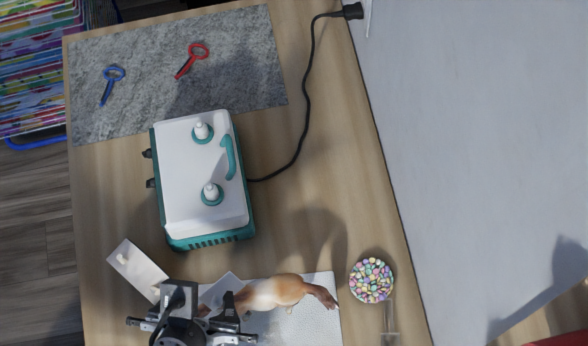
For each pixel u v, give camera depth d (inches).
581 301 19.17
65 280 78.62
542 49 20.14
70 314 77.10
